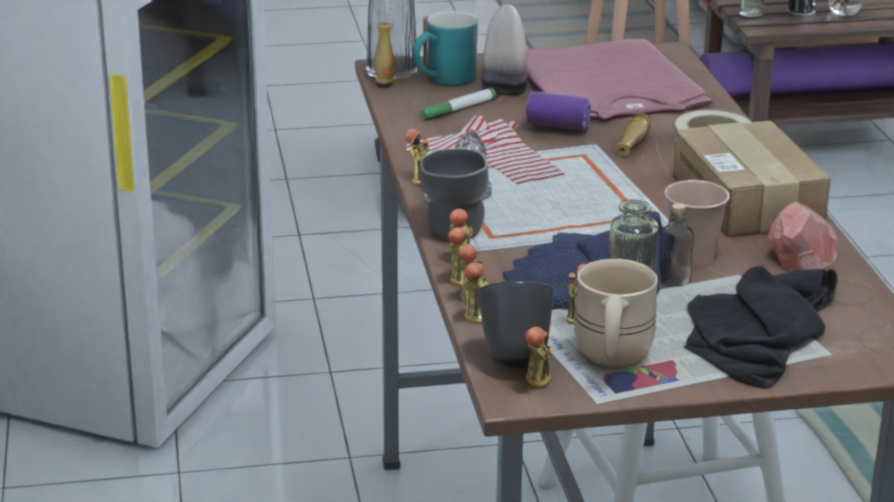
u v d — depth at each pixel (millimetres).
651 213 2271
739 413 1986
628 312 1987
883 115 4249
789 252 2242
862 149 4431
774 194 2318
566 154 2563
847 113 4244
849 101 4311
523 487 3119
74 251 3069
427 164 2323
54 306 3138
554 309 2157
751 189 2309
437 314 3668
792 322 2073
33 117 2979
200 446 3227
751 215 2326
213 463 3178
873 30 4086
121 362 3137
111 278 3065
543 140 2609
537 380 1994
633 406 1962
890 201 4164
